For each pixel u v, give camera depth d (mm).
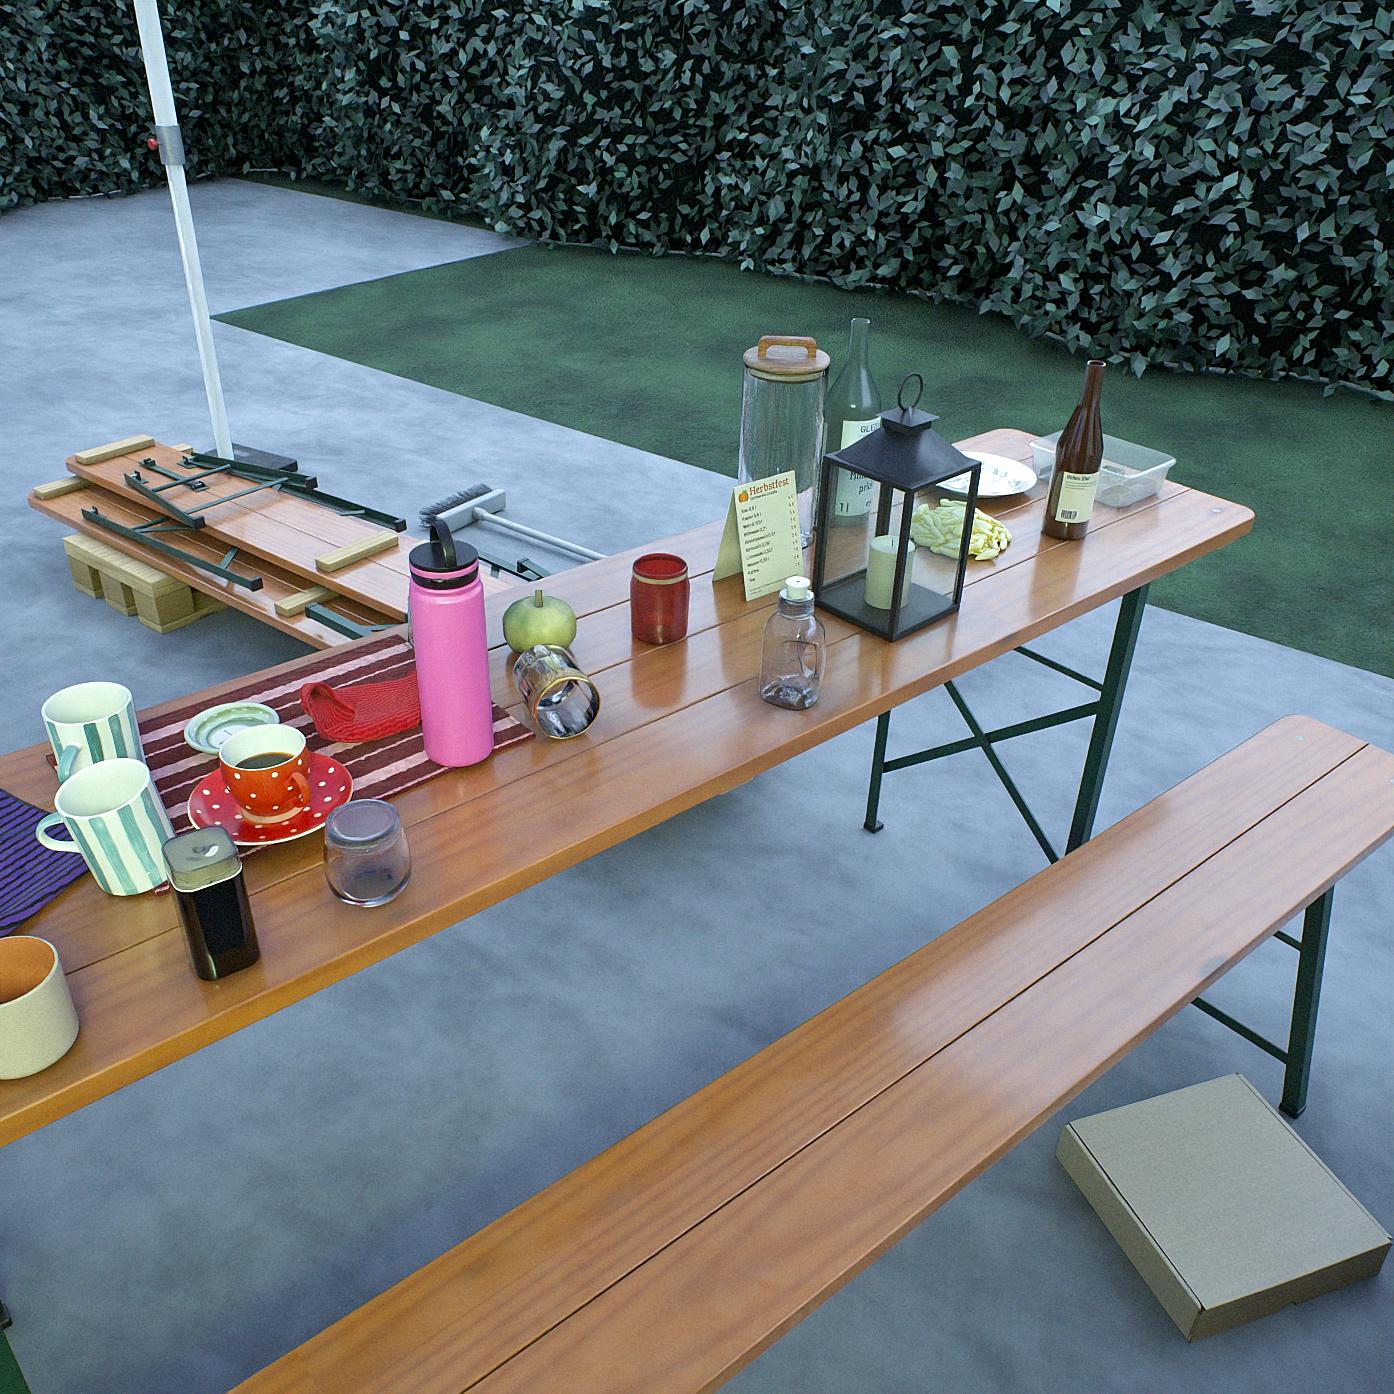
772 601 1668
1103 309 5323
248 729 1227
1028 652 2059
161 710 1403
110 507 3347
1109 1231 1744
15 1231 1702
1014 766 2714
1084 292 5324
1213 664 3120
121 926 1103
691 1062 1984
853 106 5628
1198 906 1619
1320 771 1891
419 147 7539
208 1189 1765
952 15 5100
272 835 1191
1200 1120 1825
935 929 2264
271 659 3025
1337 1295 1670
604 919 2264
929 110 5079
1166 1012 1463
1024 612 1659
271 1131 1852
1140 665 3106
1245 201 4704
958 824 2533
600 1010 2075
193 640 3094
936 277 5927
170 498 3240
